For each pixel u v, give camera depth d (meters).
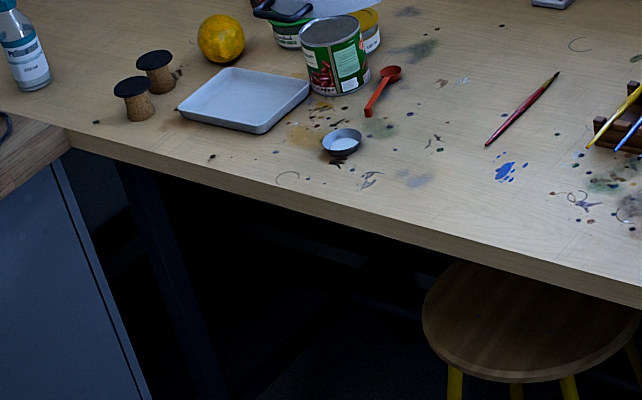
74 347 2.322
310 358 2.963
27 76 2.249
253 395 2.550
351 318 3.046
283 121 2.019
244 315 3.134
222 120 2.022
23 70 2.242
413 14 2.212
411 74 2.054
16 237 2.171
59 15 2.495
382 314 3.035
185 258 3.352
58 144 2.144
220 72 2.139
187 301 2.342
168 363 3.049
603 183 1.728
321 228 2.915
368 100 2.018
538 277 1.652
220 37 2.161
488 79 1.996
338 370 2.912
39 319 2.247
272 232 3.151
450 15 2.183
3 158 2.102
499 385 2.774
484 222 1.713
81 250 2.286
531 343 1.904
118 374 2.420
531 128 1.866
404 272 2.848
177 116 2.097
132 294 3.238
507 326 1.944
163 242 2.264
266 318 3.108
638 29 2.025
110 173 3.103
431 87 2.011
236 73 2.143
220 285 3.247
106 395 2.408
